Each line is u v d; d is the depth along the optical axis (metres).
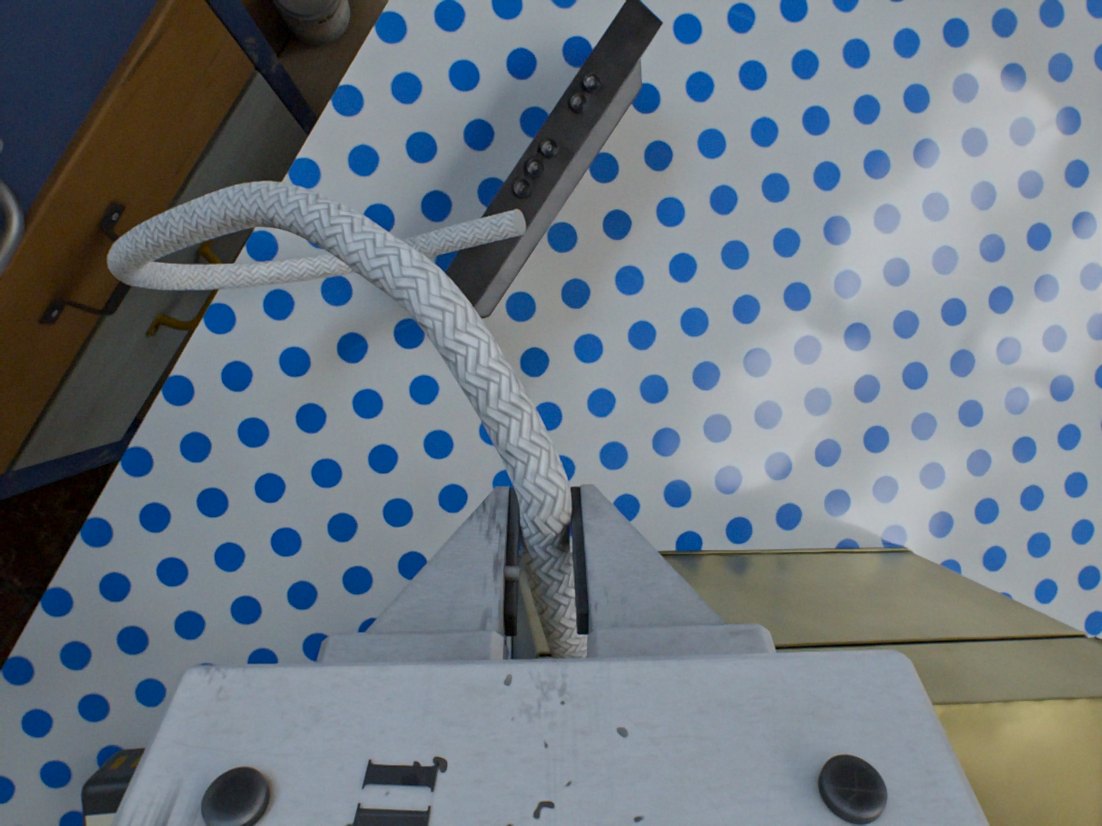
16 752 0.357
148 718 0.362
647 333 0.372
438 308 0.125
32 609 1.143
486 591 0.115
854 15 0.368
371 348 0.357
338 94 0.343
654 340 0.373
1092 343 0.402
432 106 0.349
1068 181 0.390
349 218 0.136
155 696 0.362
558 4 0.351
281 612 0.365
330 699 0.076
